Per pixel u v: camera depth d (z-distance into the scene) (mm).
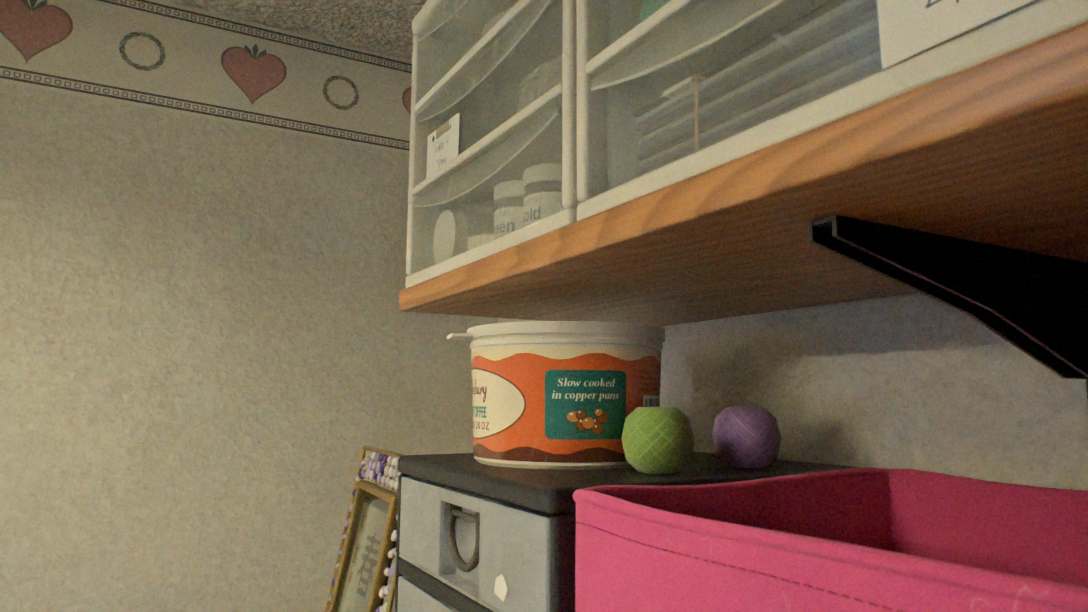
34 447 821
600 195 374
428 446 1048
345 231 1023
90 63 889
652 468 462
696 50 316
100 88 892
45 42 868
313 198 1006
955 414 493
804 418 603
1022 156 224
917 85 222
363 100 1056
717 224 313
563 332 501
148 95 917
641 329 521
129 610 848
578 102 399
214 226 939
